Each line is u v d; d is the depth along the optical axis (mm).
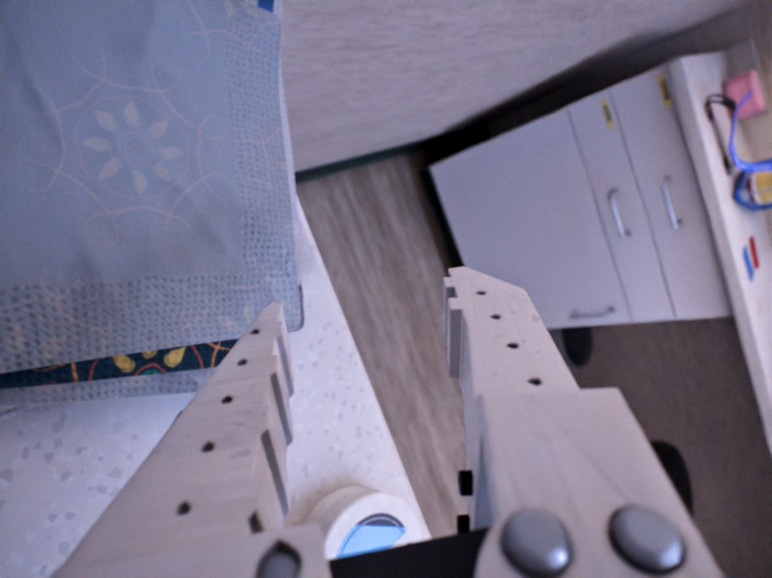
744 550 1555
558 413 56
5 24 118
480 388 74
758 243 1108
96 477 134
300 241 186
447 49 601
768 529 1478
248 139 161
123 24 137
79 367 124
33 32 122
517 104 1443
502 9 525
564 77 1236
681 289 1075
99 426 137
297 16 365
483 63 749
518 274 1362
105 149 132
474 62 721
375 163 1445
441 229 1592
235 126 159
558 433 54
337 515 164
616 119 1045
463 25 531
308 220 1263
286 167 171
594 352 1688
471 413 76
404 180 1516
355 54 497
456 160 1371
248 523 58
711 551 1639
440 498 1432
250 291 155
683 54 1212
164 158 142
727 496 1533
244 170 159
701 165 949
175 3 145
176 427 73
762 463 1424
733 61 1135
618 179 1087
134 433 142
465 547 51
